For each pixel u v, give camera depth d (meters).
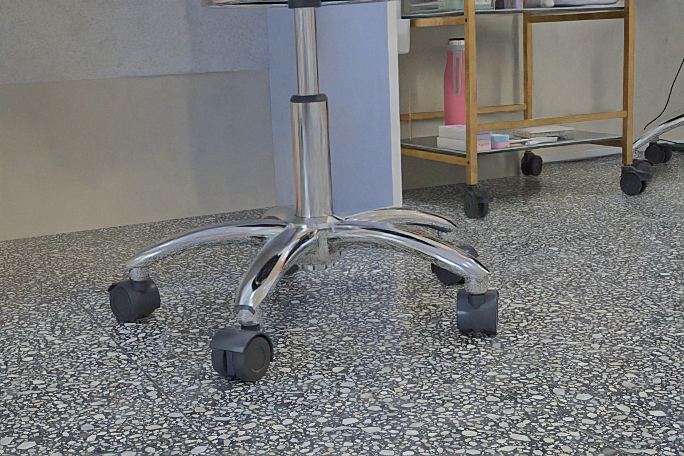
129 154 1.932
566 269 1.444
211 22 1.960
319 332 1.186
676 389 0.953
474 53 1.820
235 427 0.905
